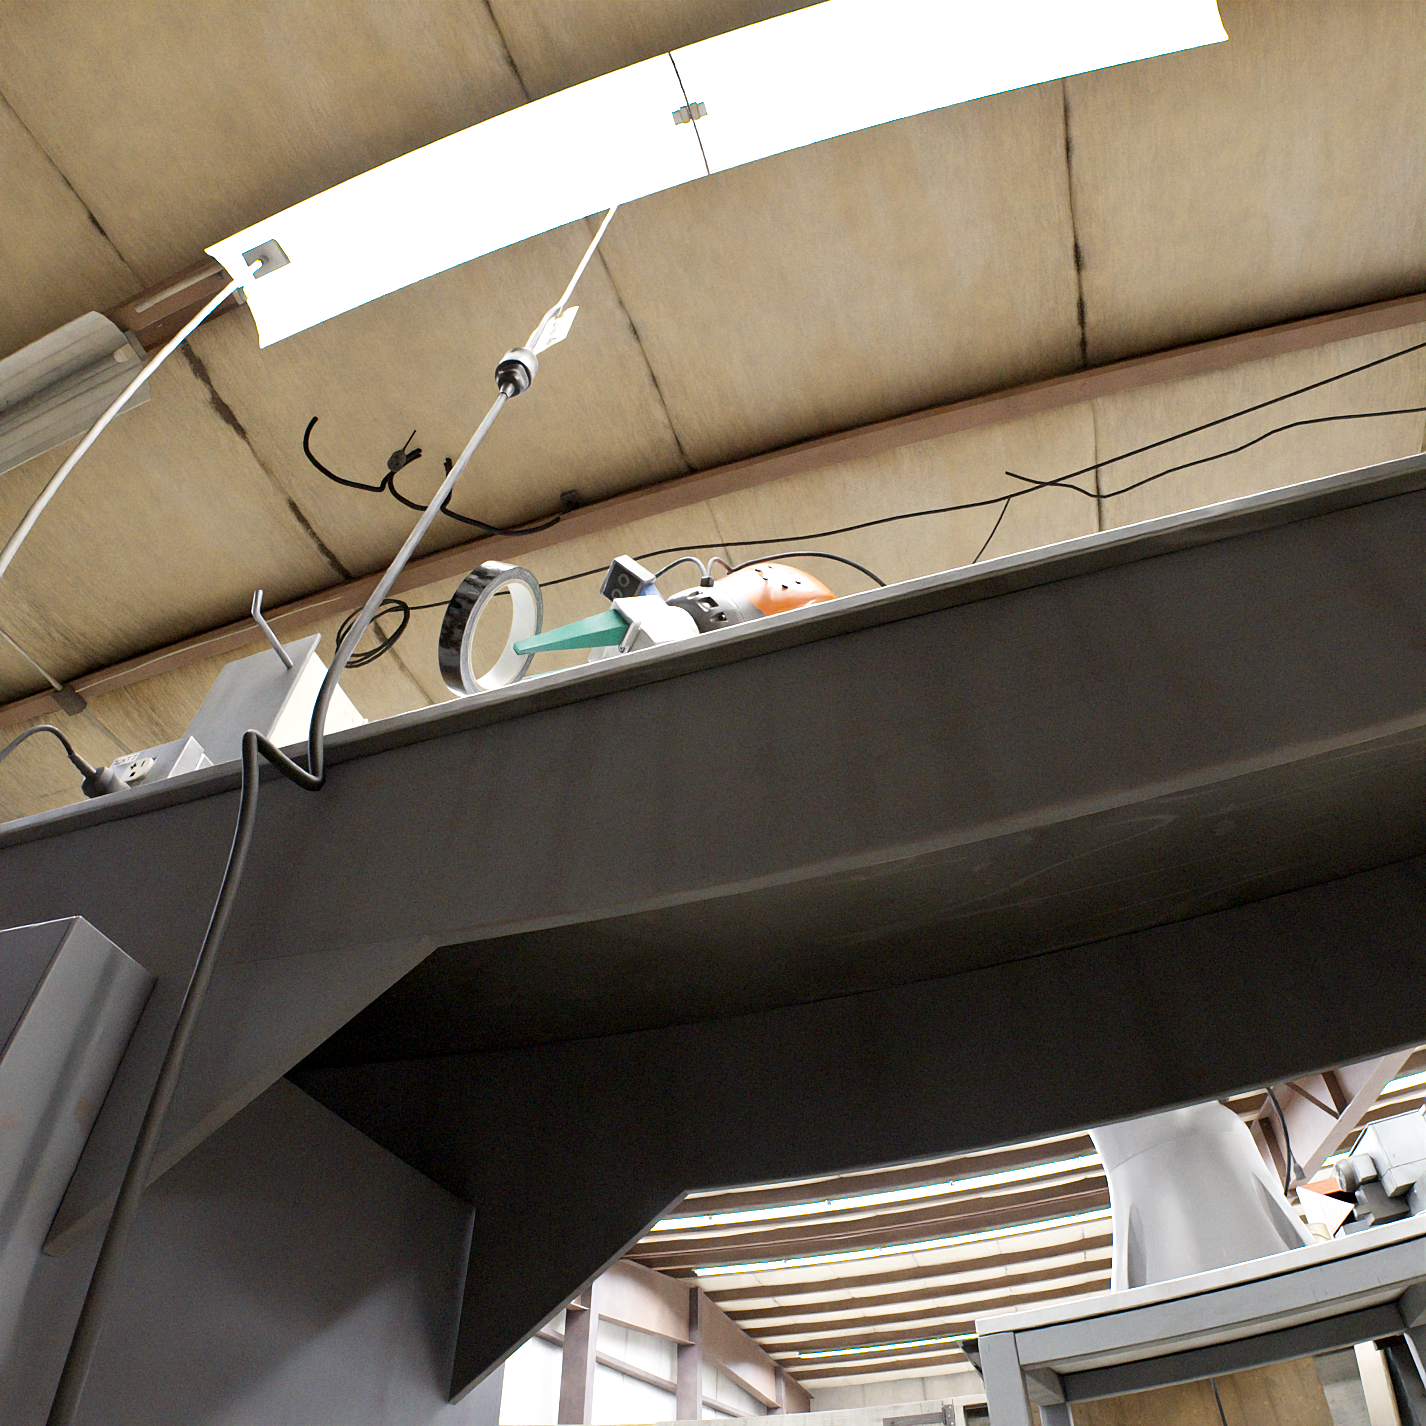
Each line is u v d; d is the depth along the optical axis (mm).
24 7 1601
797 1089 592
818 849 339
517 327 2277
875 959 607
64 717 3243
